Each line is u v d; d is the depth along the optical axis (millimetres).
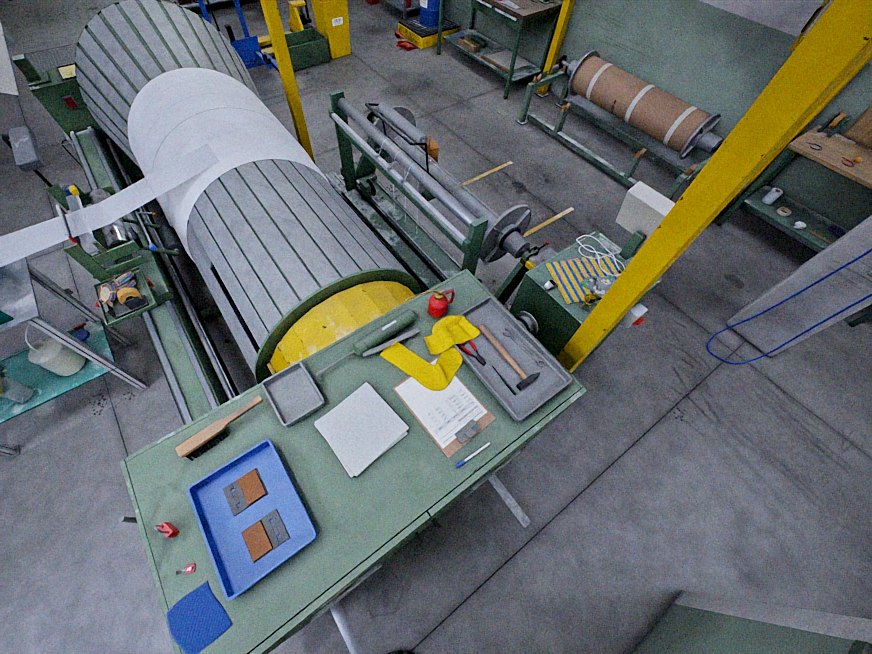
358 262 1699
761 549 2254
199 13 6034
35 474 2366
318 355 1409
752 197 3516
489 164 4168
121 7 2643
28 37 5429
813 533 2308
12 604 2025
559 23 4317
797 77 721
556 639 2004
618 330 3051
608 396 2745
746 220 3790
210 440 1215
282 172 2026
